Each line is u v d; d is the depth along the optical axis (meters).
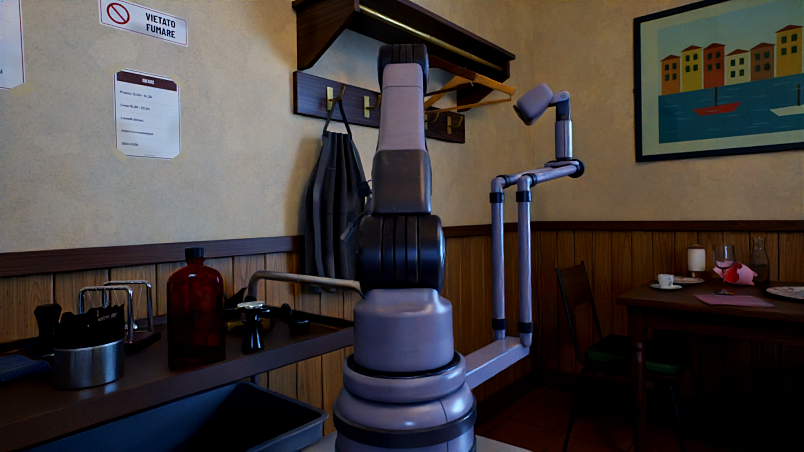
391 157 0.596
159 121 1.246
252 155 1.460
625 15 2.647
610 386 2.721
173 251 1.253
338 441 0.535
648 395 2.596
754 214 2.299
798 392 2.214
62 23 1.088
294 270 1.580
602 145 2.738
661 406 2.557
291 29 1.575
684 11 2.450
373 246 0.517
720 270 2.127
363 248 0.517
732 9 2.331
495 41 2.626
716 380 2.410
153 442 1.107
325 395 1.674
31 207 1.040
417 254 0.517
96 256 1.116
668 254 2.535
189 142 1.309
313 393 1.633
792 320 1.545
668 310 1.812
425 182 0.578
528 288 0.710
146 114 1.221
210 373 0.783
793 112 2.194
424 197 0.565
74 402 0.641
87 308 1.119
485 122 2.535
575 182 2.841
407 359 0.505
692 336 2.472
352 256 1.712
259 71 1.481
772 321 1.616
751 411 2.313
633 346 1.883
